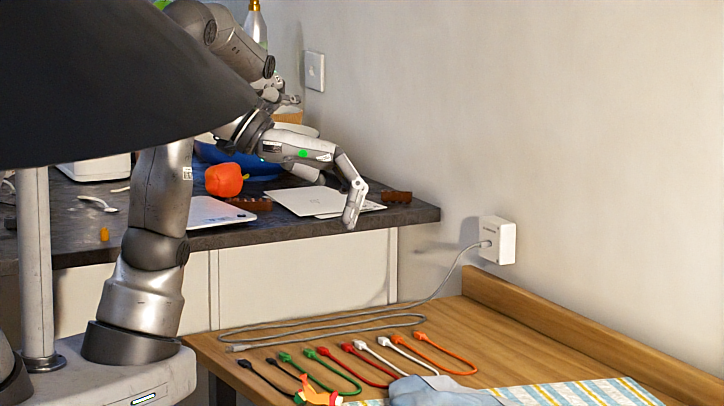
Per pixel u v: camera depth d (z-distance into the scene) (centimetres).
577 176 308.8
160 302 282.8
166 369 281.1
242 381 290.6
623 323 301.0
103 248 319.6
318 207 349.0
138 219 283.3
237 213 339.3
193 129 67.4
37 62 64.7
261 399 284.0
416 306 333.2
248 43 297.7
